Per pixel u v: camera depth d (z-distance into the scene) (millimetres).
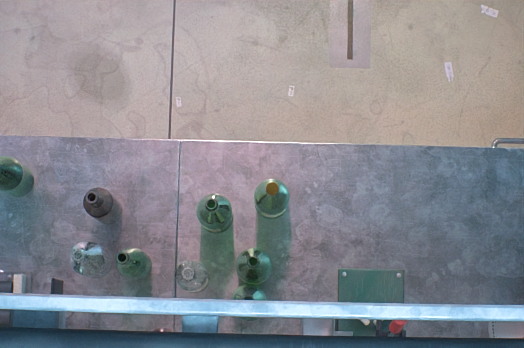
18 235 2988
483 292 2964
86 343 890
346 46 3954
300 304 876
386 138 3910
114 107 3928
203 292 2966
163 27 3966
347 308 875
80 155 3016
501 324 2943
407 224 2988
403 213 2992
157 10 3974
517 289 2964
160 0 3979
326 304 876
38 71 3947
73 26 3968
